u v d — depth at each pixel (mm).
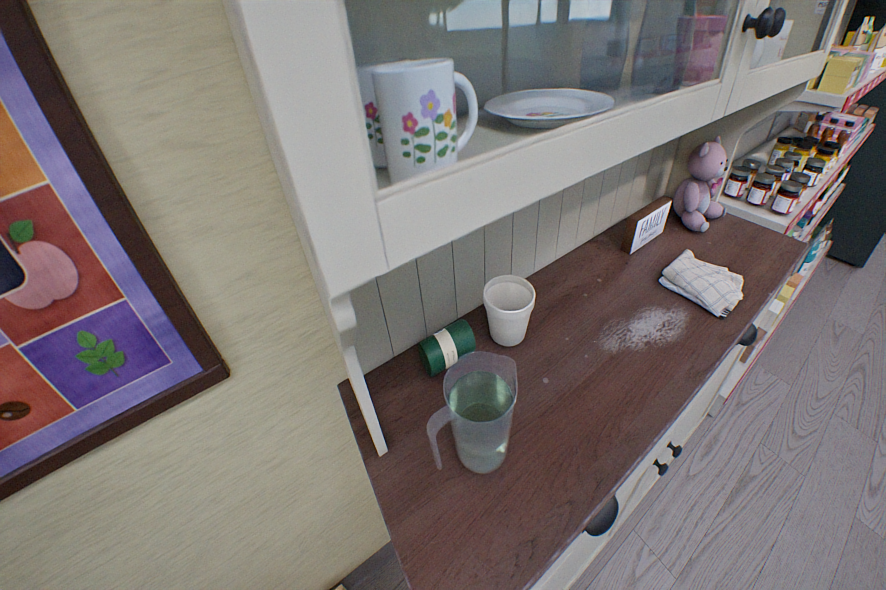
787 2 742
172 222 416
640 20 737
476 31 527
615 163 365
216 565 717
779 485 1210
